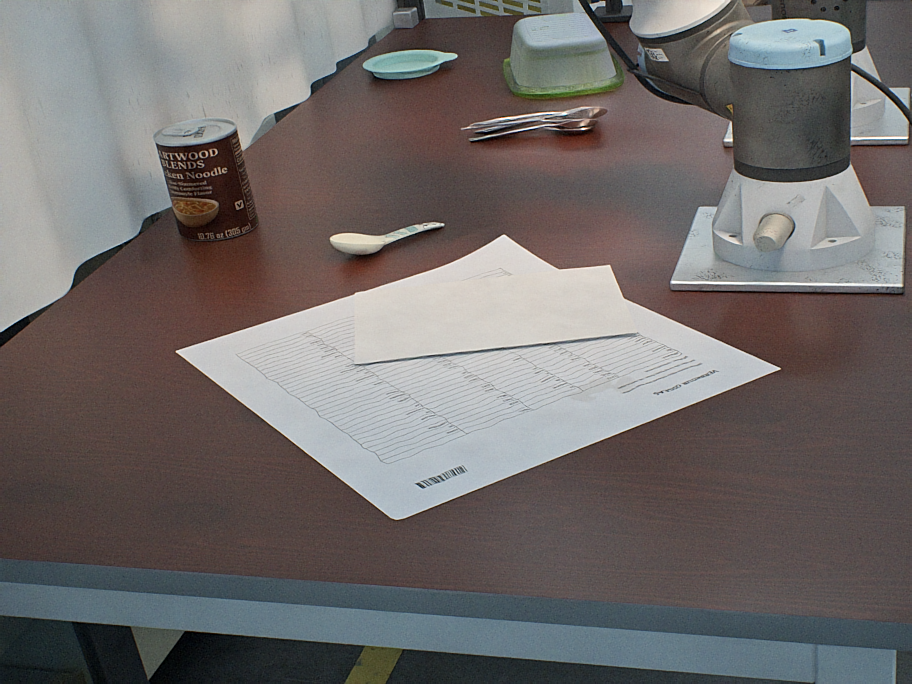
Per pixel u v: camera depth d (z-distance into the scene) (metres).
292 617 0.895
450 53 1.893
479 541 0.881
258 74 1.733
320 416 1.045
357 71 1.912
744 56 1.120
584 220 1.346
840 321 1.104
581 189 1.422
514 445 0.981
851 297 1.141
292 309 1.225
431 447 0.989
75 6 1.324
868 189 1.348
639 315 1.147
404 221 1.390
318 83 3.874
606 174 1.455
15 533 0.941
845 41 1.112
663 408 1.007
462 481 0.945
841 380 1.020
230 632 0.916
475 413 1.027
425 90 1.797
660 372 1.056
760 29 1.147
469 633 0.866
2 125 1.210
